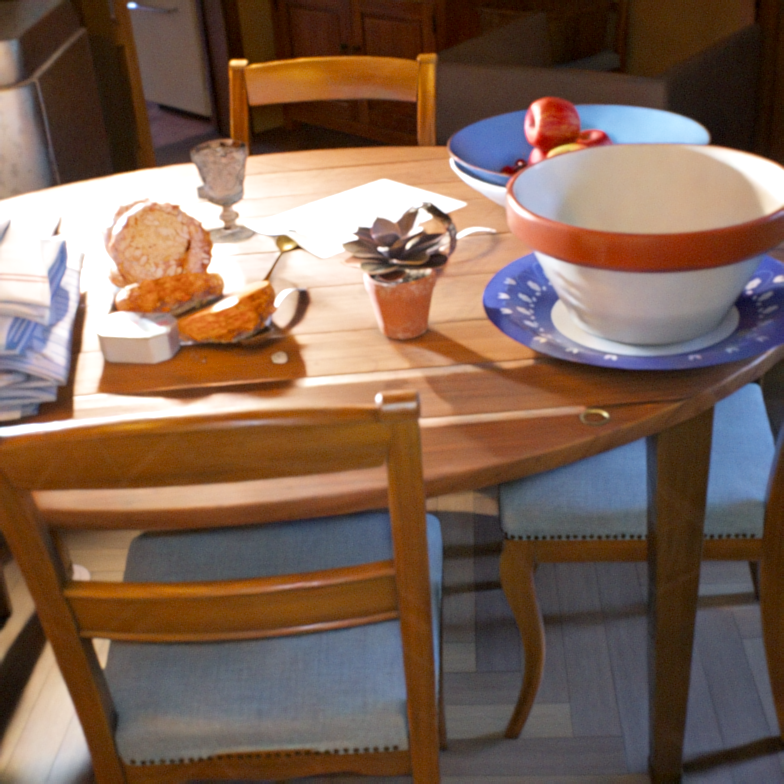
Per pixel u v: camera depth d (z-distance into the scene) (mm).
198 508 1130
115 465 996
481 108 2894
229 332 1418
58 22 2663
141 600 1144
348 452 1011
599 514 1602
